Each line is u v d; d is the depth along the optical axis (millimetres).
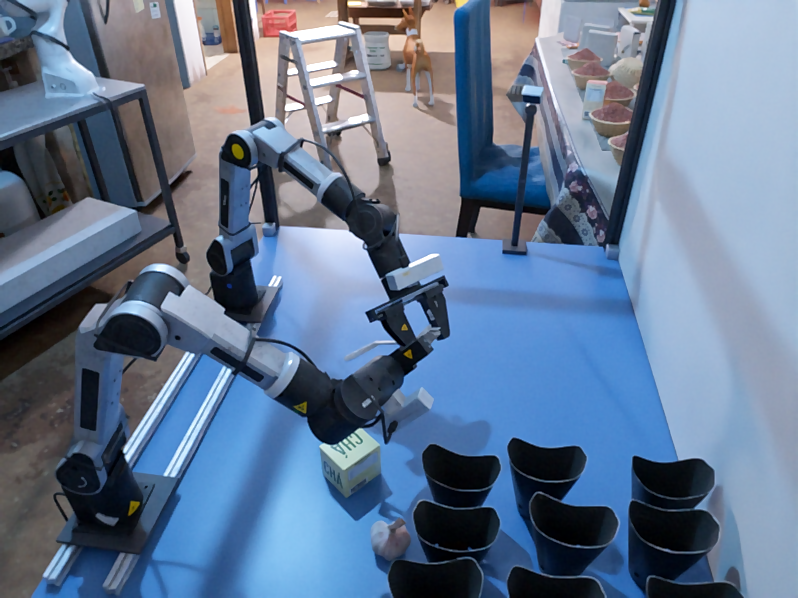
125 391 2100
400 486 927
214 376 1135
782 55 717
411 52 4612
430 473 856
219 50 6227
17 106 2122
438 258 914
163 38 3186
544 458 874
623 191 1393
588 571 809
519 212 1436
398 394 806
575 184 1688
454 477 883
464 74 2139
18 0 1979
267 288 1328
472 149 2310
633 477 804
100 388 685
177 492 921
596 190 1653
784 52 712
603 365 1148
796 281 651
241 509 895
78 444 737
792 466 630
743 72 824
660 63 1214
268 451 986
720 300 847
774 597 642
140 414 2009
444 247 1515
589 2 3567
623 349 1185
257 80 1379
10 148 2826
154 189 3213
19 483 1781
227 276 1214
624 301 1317
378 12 5727
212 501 907
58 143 2779
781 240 690
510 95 3220
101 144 2964
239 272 1213
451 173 3590
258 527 870
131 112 2942
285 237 1566
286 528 869
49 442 1911
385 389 769
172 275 657
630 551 771
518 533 858
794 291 654
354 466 885
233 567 820
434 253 1492
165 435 1016
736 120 837
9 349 2294
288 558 830
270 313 1296
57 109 2084
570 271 1418
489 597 782
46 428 1960
